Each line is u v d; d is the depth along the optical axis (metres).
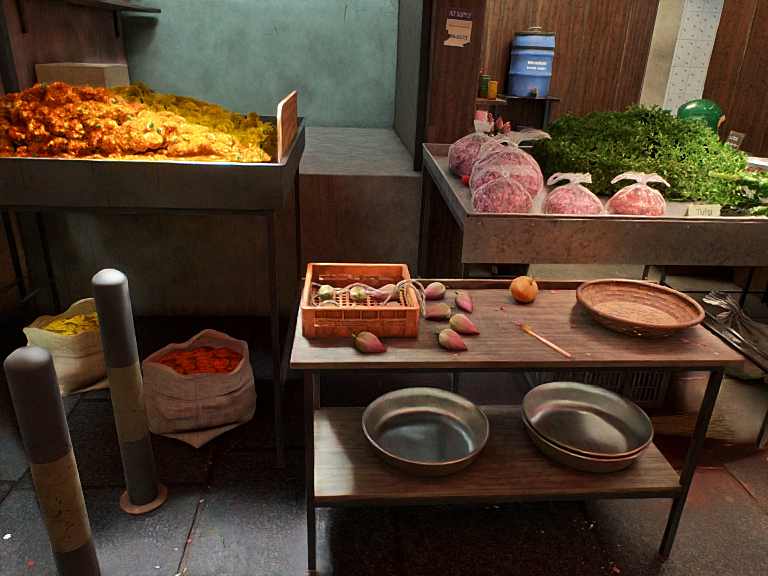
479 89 3.251
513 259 1.858
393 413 1.897
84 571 1.414
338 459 1.706
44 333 2.332
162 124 1.682
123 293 1.597
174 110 2.146
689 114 3.934
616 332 1.587
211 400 2.150
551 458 1.725
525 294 1.713
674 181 2.196
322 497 1.568
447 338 1.442
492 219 1.800
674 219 1.862
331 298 1.665
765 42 3.688
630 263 1.897
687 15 5.003
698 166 2.182
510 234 1.824
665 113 2.367
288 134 1.916
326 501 1.568
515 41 4.752
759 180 2.053
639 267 4.202
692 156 2.208
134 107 1.783
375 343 1.417
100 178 1.598
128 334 1.642
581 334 1.569
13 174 1.576
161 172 1.605
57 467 1.292
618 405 1.898
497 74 5.066
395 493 1.585
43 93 1.744
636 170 2.207
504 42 4.969
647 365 1.456
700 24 5.040
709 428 2.356
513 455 1.755
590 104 5.231
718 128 4.142
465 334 1.541
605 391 1.930
